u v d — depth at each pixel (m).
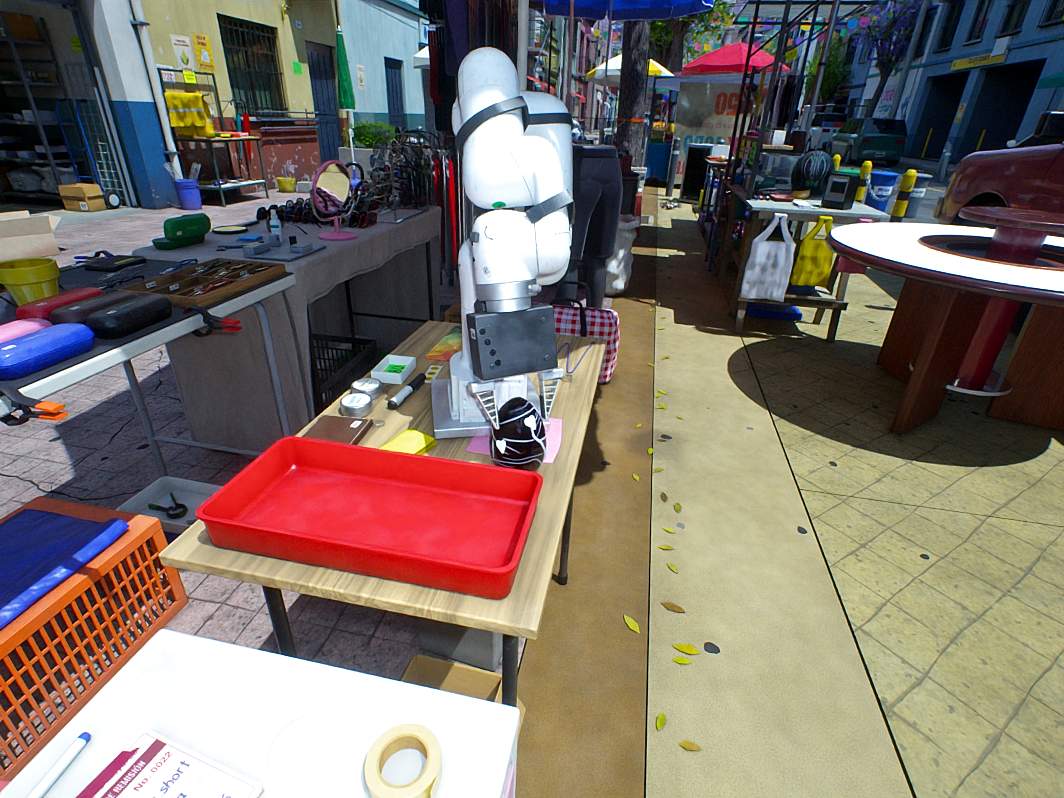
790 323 3.617
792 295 3.254
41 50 6.097
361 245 1.927
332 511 0.706
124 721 0.476
